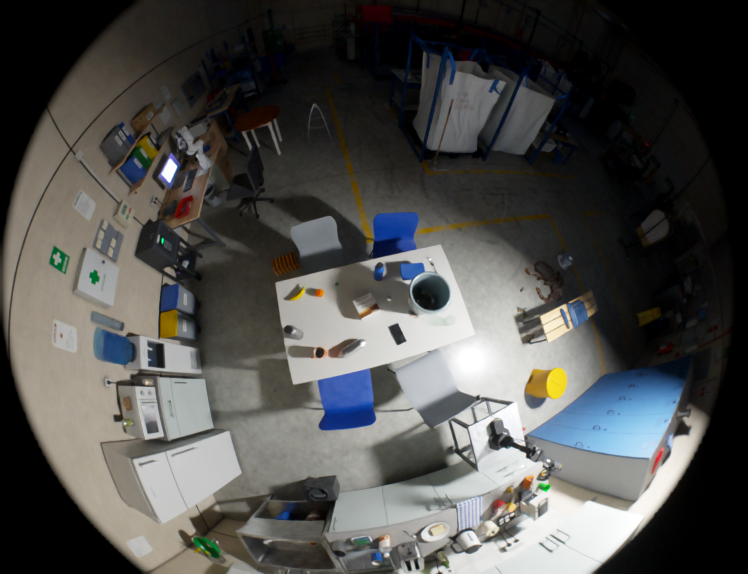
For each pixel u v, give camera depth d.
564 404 1.990
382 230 2.100
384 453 1.905
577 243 2.875
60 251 0.532
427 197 3.011
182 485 0.839
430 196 3.020
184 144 2.083
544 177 3.413
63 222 0.535
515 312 2.447
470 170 3.277
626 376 1.455
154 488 0.563
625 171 3.959
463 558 0.687
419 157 3.260
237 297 2.458
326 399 1.715
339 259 2.155
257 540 0.903
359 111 3.868
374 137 3.503
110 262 1.216
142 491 0.459
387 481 1.779
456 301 1.719
